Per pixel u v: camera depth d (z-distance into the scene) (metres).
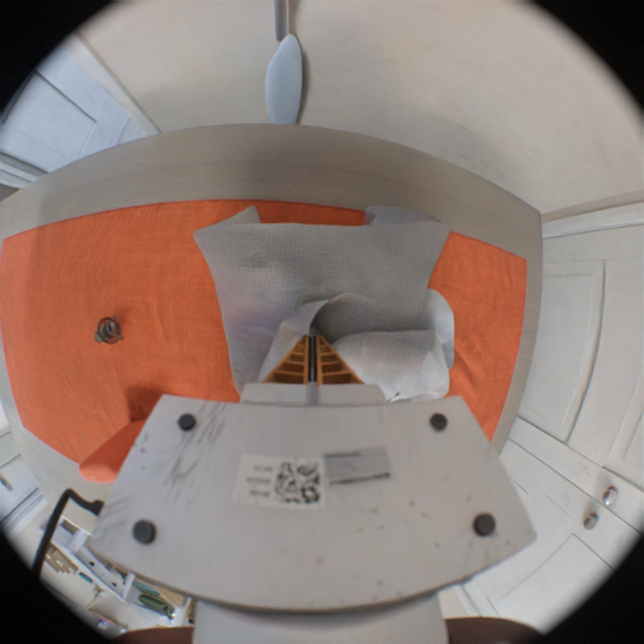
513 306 0.313
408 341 0.116
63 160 0.426
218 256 0.126
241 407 0.063
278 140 0.241
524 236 0.302
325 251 0.132
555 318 0.484
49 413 0.233
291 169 0.249
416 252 0.156
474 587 0.363
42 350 0.220
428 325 0.192
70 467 0.252
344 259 0.137
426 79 0.221
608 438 0.217
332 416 0.062
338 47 0.187
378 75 0.240
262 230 0.124
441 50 0.148
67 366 0.234
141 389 0.259
